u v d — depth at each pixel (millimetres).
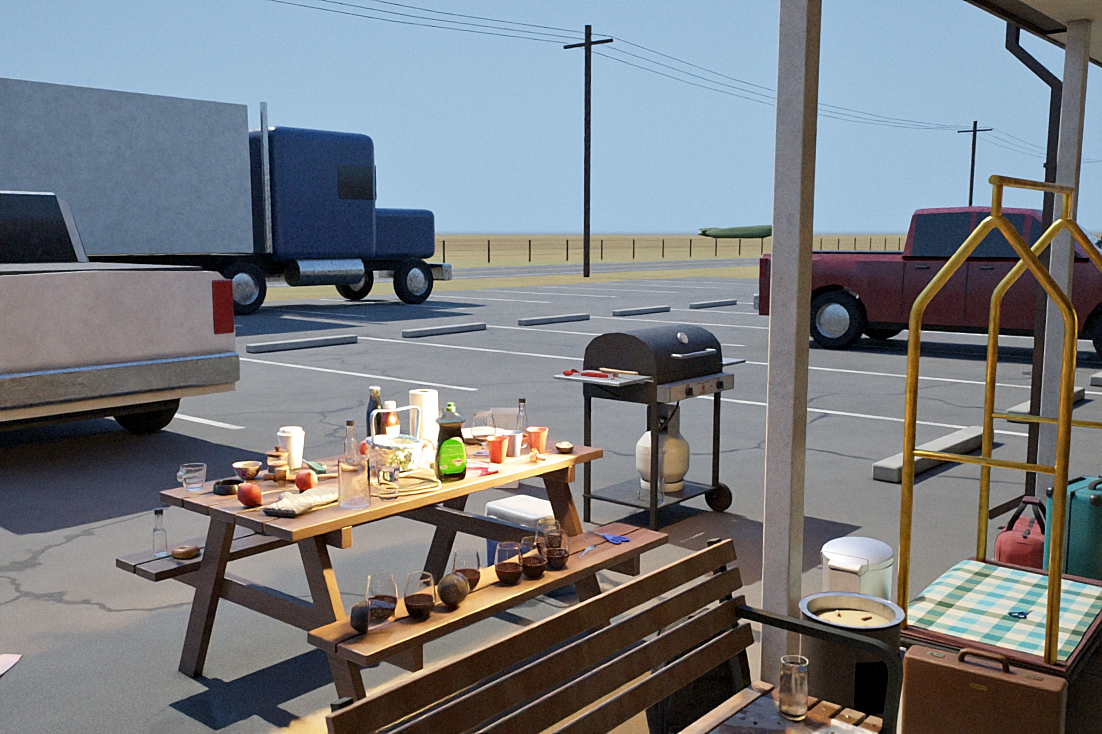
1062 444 3163
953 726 3075
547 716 2067
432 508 4496
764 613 2590
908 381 3429
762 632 3183
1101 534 4209
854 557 3834
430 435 4099
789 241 2996
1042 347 5364
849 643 2443
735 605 2639
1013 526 4760
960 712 3059
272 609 3415
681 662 2428
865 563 3800
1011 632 3504
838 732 2401
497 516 4710
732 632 2609
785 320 3029
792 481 3072
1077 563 4253
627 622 2306
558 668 2115
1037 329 5371
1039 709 2933
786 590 3115
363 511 3204
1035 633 3498
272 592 3431
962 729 3061
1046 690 2918
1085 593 3890
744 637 2643
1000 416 4159
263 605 3446
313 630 3010
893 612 2737
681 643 2440
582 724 2139
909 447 3450
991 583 3991
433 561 4585
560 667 2120
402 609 3176
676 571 2477
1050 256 5291
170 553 3738
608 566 3680
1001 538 4707
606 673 2223
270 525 3063
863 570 3799
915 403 3431
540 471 3845
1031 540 4618
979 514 4246
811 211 3018
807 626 2508
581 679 2169
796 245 2984
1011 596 3851
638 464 5792
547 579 3451
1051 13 4953
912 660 3123
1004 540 4684
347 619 3095
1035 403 5412
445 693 1884
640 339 5335
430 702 1855
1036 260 3161
